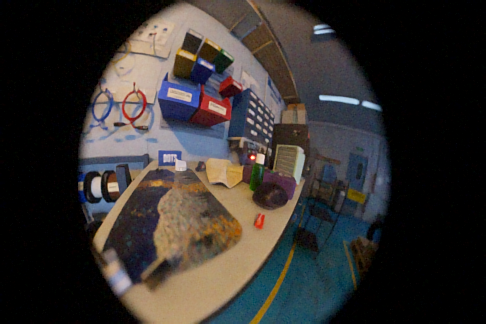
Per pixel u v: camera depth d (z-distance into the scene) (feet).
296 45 1.944
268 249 0.242
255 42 1.437
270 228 0.341
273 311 0.960
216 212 0.387
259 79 2.447
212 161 1.091
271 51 1.608
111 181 0.392
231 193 0.627
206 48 0.840
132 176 0.937
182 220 0.288
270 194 0.472
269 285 1.683
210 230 0.283
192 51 0.855
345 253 1.643
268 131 2.473
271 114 2.410
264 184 0.539
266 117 2.248
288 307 0.950
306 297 1.011
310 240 2.806
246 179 0.896
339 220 4.328
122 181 0.347
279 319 0.729
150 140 1.074
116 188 0.430
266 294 1.437
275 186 0.507
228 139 2.105
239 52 1.611
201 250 0.203
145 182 0.446
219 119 1.244
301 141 2.095
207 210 0.386
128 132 0.752
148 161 1.030
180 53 0.598
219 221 0.336
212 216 0.356
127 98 0.550
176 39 0.638
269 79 2.821
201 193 0.525
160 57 0.646
